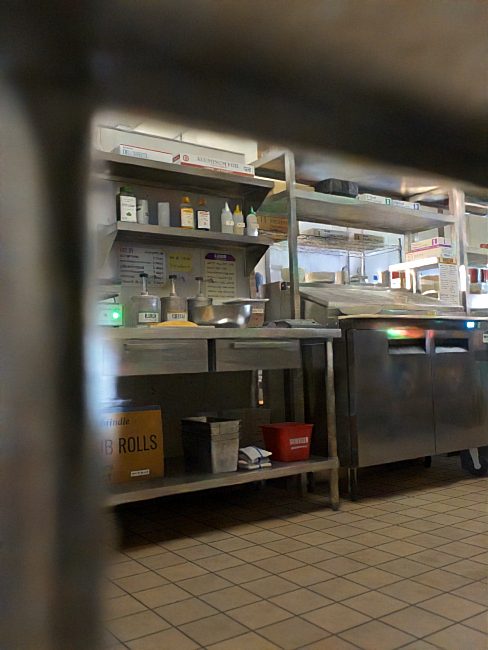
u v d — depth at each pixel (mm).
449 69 295
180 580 2096
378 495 3289
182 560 2309
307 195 3459
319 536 2562
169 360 2480
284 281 3528
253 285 3722
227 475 2663
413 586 1970
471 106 340
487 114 352
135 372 2392
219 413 3504
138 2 232
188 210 3239
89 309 186
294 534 2604
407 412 3251
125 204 3037
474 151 411
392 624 1695
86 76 185
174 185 3430
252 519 2876
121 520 2939
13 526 172
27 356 175
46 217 179
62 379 177
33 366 175
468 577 2033
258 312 3360
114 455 2549
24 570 171
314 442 3303
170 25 249
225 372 3545
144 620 1777
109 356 2336
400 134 369
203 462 2767
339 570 2142
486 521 2706
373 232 7489
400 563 2193
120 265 3219
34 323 175
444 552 2300
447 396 3446
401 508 2990
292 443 2951
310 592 1948
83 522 179
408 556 2267
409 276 4533
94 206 191
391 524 2709
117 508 3111
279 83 304
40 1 178
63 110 183
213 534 2646
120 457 2563
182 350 2516
